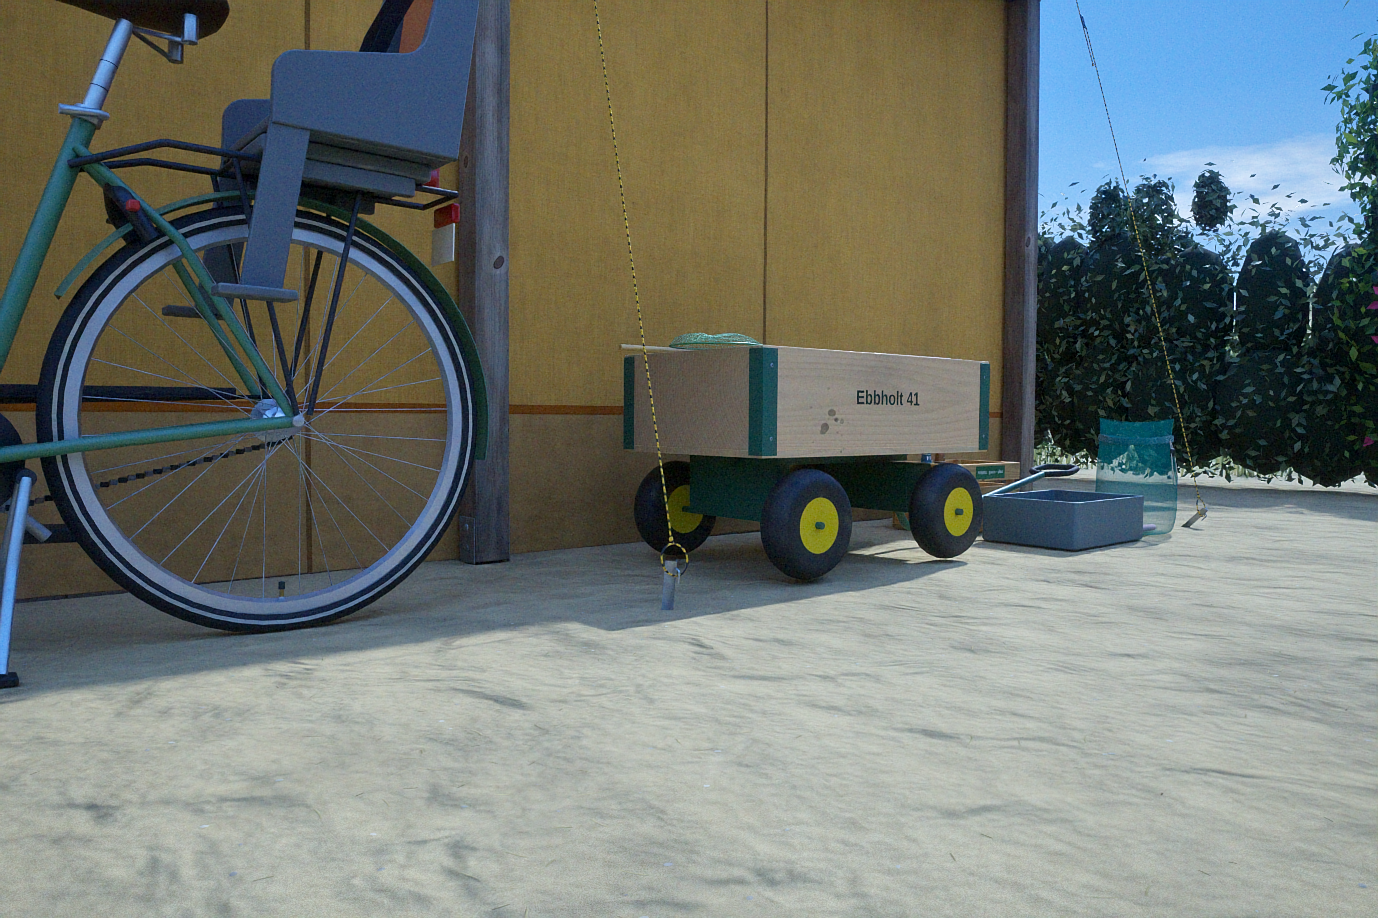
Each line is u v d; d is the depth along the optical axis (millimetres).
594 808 874
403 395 2282
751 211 2940
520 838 808
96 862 755
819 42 3123
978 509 2414
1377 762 979
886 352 3379
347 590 1649
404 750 1023
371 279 2212
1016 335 3766
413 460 2298
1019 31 3710
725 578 2128
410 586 2025
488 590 1971
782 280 3056
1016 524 2722
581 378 2595
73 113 1338
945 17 3533
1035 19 3713
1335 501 4243
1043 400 5654
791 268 3078
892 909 698
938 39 3514
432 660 1407
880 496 2490
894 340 3407
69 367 1371
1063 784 937
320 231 1588
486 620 1684
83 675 1285
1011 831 830
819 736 1081
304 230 1577
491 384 2290
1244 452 4884
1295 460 4825
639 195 2691
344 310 2167
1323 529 3119
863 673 1350
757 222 2962
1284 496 4510
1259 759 993
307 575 2123
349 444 2190
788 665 1394
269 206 1409
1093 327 5472
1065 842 806
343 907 689
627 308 2675
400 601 1866
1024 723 1124
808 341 3134
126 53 1865
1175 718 1136
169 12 1408
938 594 1950
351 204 1714
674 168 2755
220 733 1066
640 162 2688
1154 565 2350
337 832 817
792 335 3092
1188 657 1437
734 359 2018
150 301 1921
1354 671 1346
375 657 1421
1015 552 2589
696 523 2419
